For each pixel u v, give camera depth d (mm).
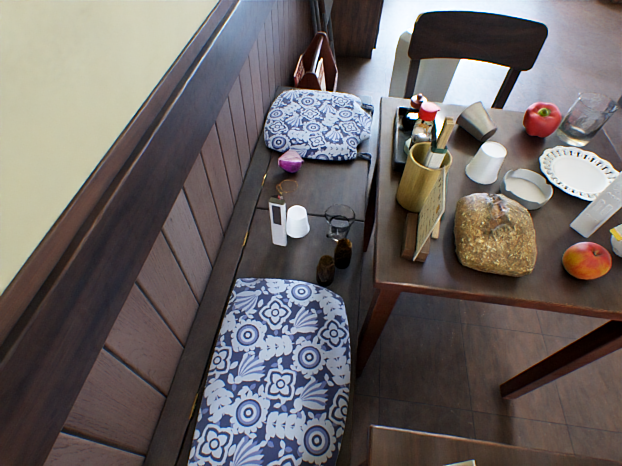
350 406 763
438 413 1155
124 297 517
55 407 405
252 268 959
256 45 1111
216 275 942
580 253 624
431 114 803
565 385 1224
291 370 769
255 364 774
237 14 842
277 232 962
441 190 582
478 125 867
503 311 1384
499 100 1303
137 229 529
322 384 754
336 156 1211
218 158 897
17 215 350
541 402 1188
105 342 520
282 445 684
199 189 800
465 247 639
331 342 810
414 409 1159
